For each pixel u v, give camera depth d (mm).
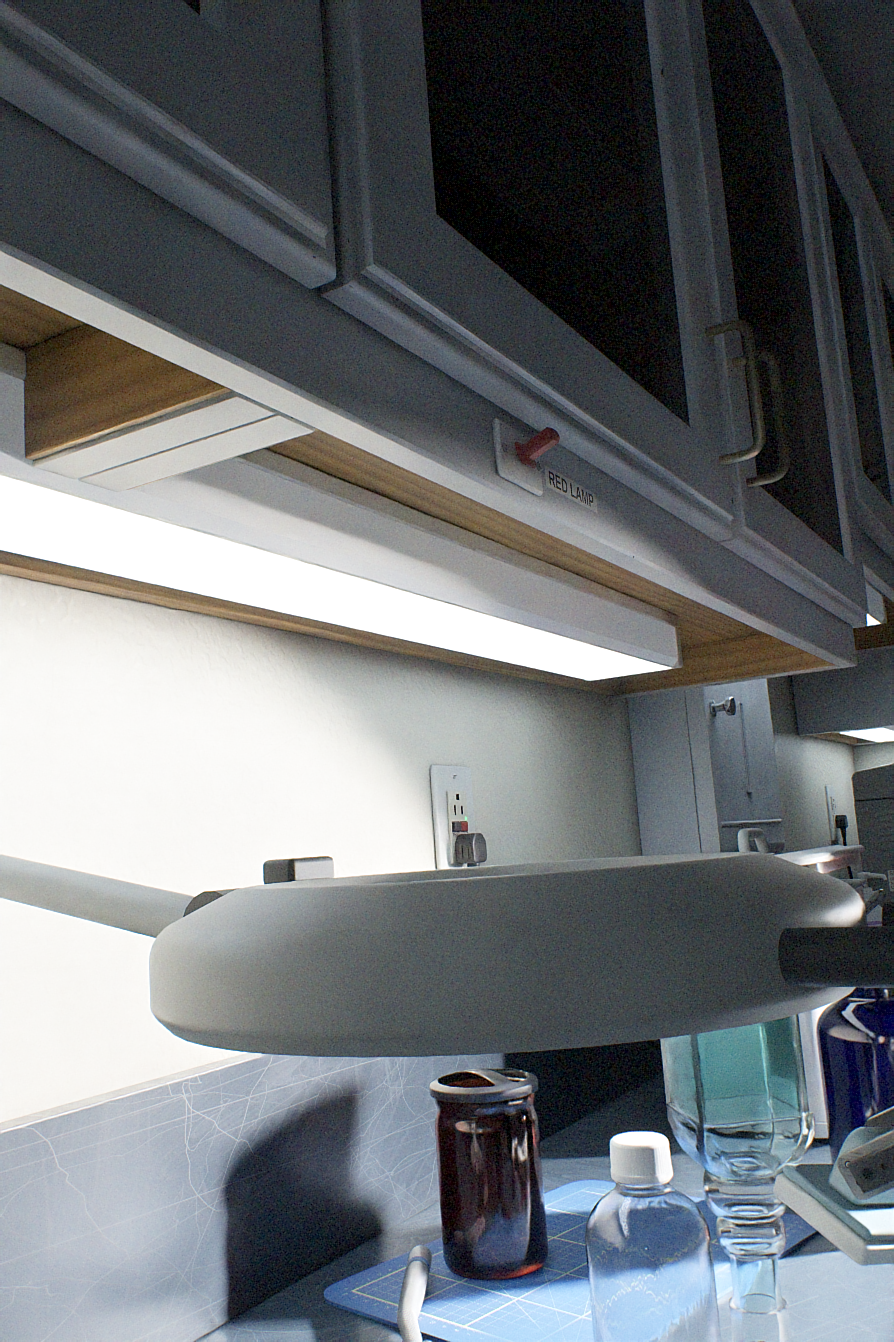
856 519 1313
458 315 511
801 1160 976
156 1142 687
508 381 557
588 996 190
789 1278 724
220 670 824
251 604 833
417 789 1029
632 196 915
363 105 464
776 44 1314
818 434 1339
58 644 700
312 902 218
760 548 934
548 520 628
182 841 768
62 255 338
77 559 625
